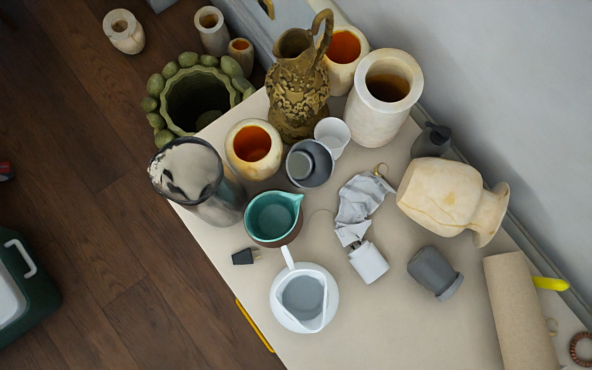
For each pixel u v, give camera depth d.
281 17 1.353
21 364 1.676
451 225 0.766
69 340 1.688
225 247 0.864
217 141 0.898
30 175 1.794
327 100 0.910
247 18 1.627
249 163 0.747
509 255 0.791
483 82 0.708
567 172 0.672
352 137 0.865
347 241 0.834
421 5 0.719
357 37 0.787
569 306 0.881
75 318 1.701
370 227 0.867
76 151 1.808
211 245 0.864
